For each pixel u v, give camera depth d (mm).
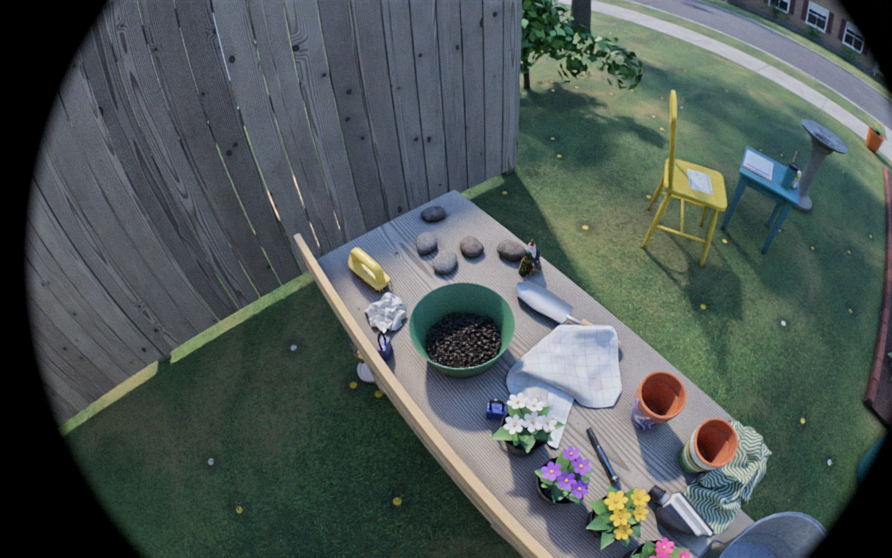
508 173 2813
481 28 1905
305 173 1799
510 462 737
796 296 1956
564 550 596
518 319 985
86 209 1065
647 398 795
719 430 659
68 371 1236
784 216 1967
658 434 751
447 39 1831
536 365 859
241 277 1864
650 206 2498
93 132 944
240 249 1775
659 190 2362
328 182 1917
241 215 1681
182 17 973
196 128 1296
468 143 2377
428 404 833
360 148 1924
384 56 1686
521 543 549
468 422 803
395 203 2295
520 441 660
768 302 1944
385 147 2019
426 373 887
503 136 2529
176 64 1075
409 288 1061
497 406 782
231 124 1401
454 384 867
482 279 1077
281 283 2072
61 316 1123
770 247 2266
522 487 698
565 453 619
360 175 2022
